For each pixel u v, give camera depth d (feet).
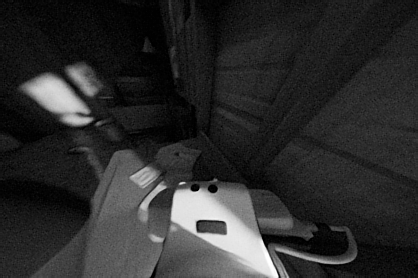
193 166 1.450
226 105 1.644
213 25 1.264
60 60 4.738
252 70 1.031
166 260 0.224
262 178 1.315
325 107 0.635
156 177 1.285
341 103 0.575
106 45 4.875
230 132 1.707
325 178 0.730
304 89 0.466
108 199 1.062
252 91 1.085
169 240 0.239
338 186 0.679
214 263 0.198
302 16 0.652
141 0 2.391
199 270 0.189
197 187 0.287
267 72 0.894
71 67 5.010
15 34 3.961
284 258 0.733
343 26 0.335
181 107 2.551
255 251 0.215
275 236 0.347
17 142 5.104
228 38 1.237
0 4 3.508
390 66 0.437
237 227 0.234
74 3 3.918
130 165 1.458
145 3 2.438
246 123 1.360
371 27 0.342
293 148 0.909
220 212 0.250
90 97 6.020
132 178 1.270
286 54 0.735
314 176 0.788
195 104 2.027
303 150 0.856
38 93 5.237
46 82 5.066
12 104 5.219
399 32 0.398
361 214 0.619
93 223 0.897
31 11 3.763
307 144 0.823
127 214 0.950
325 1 0.561
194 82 1.737
